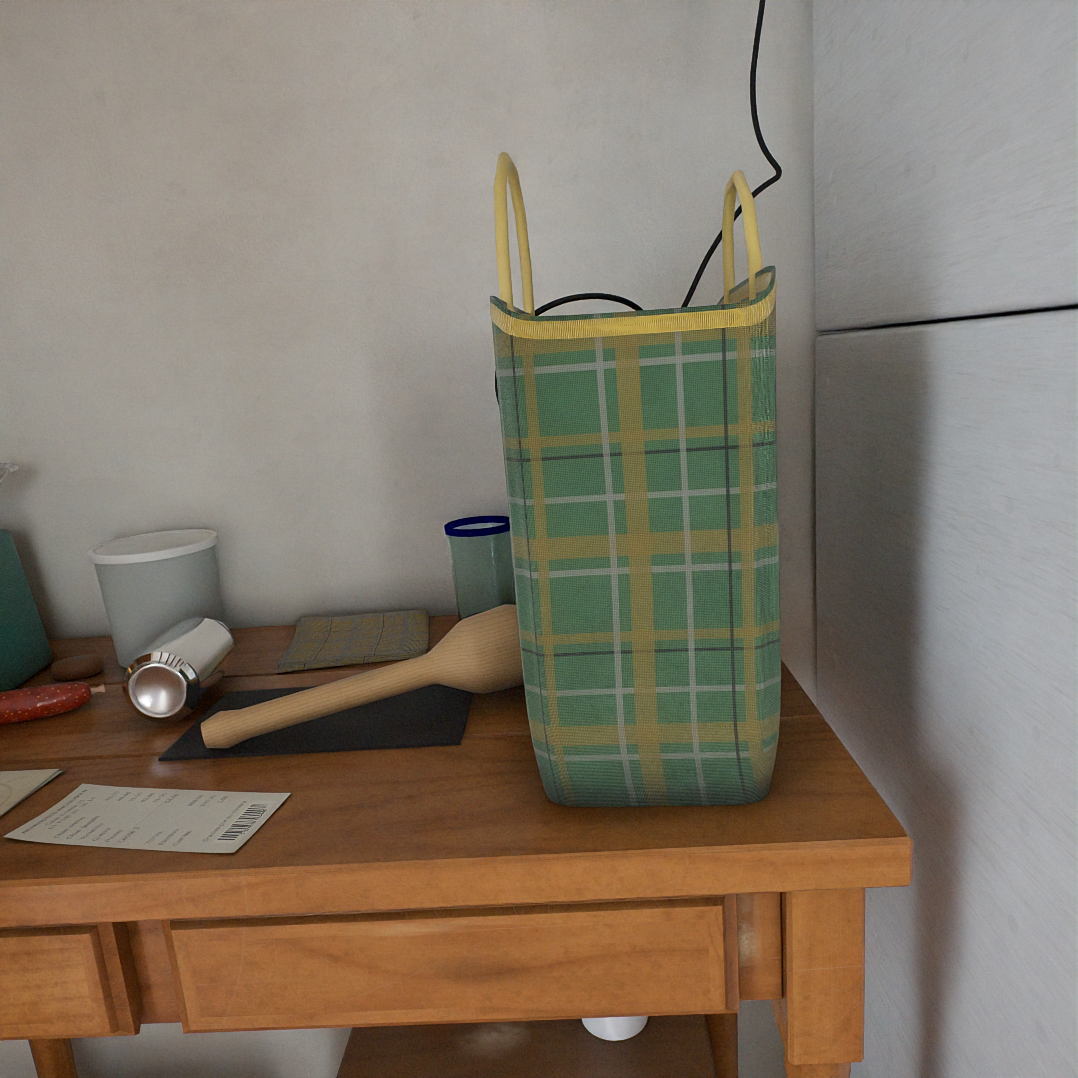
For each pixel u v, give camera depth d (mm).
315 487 970
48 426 966
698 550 482
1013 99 465
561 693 509
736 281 905
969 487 547
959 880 602
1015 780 513
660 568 487
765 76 861
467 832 514
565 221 898
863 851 474
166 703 714
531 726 530
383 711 702
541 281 912
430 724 669
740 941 525
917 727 661
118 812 571
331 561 989
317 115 884
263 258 917
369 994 519
